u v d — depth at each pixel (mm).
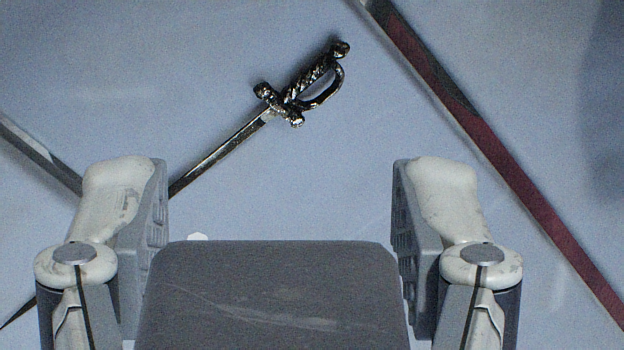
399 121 298
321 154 296
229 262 126
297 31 269
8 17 240
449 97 1026
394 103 294
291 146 291
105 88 261
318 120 289
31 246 282
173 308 118
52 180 278
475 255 196
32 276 288
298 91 277
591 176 337
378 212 316
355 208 312
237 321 116
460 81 298
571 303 373
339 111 289
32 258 284
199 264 125
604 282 1071
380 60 283
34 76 252
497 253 196
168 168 282
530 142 320
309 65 277
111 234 204
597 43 305
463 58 292
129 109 267
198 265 125
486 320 183
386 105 293
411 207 214
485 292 189
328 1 267
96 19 248
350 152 299
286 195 301
